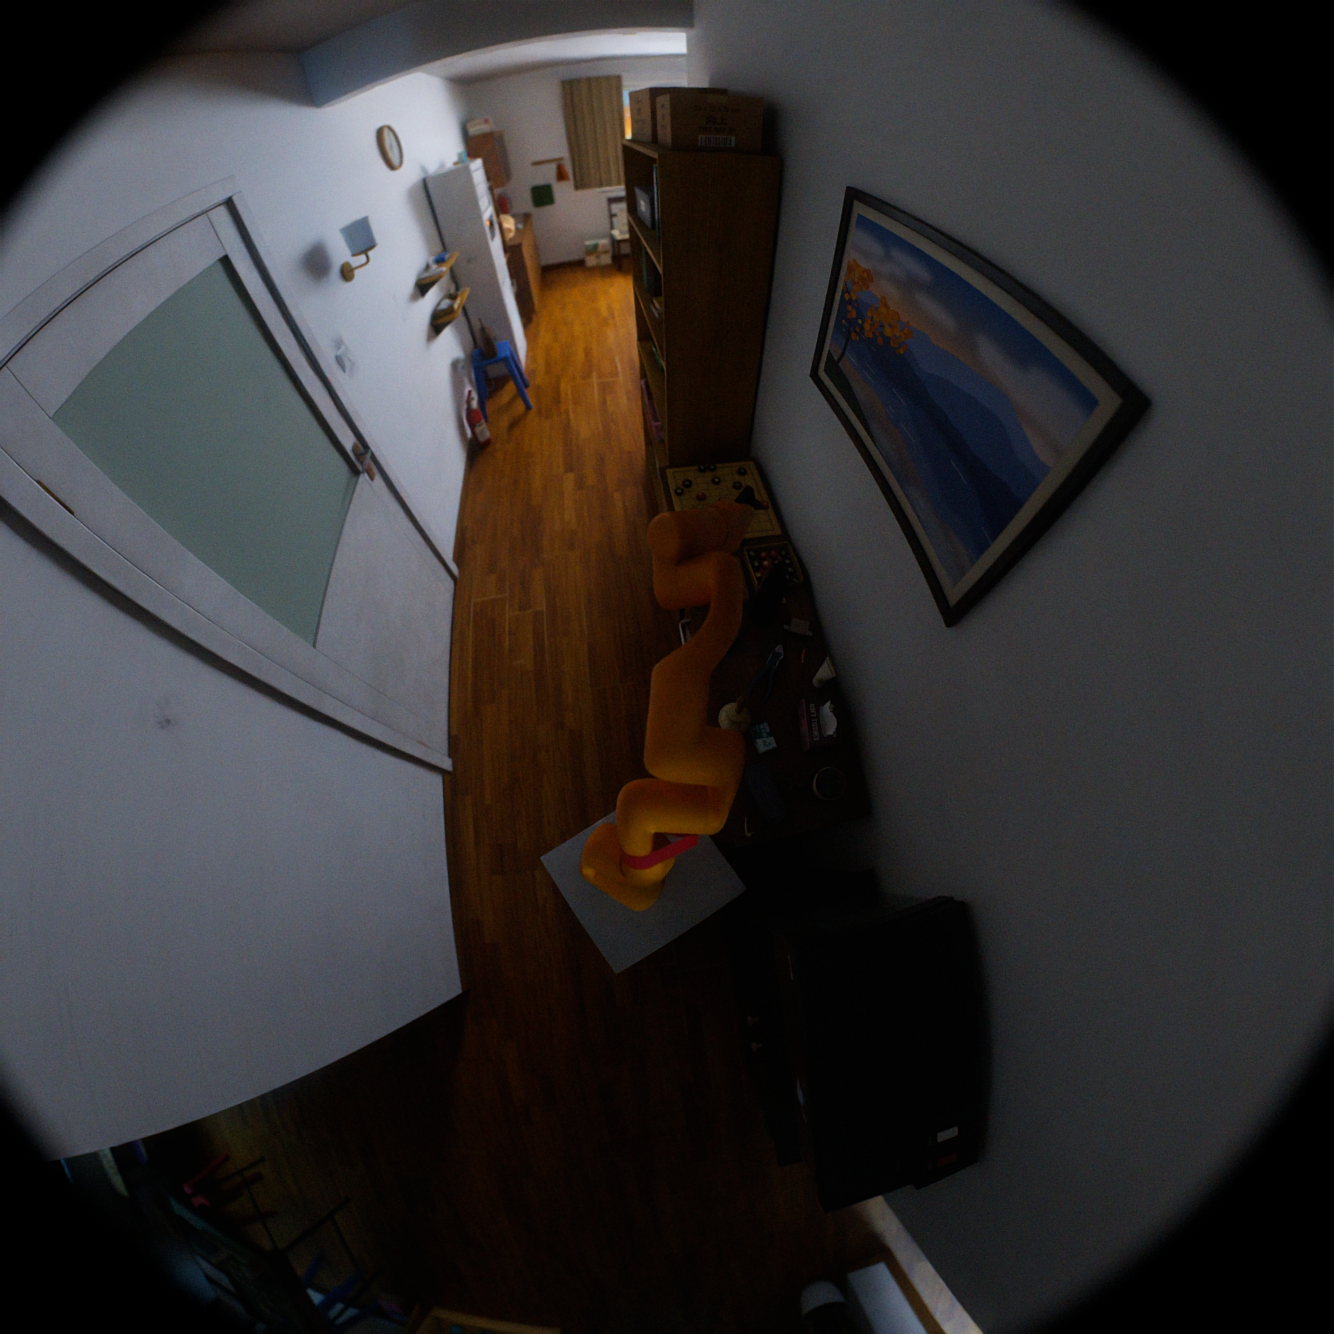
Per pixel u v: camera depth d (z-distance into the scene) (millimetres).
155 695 532
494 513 2497
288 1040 580
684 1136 1205
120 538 449
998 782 556
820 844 1436
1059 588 406
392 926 1168
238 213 495
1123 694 321
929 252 413
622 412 2818
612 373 3040
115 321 303
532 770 1896
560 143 2754
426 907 1411
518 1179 1092
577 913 1083
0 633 196
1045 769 453
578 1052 1395
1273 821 118
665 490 1446
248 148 395
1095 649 359
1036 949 426
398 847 1346
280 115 416
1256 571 143
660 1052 1389
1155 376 193
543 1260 839
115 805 393
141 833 436
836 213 578
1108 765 342
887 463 731
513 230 2745
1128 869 293
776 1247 852
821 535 1126
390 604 1592
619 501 2474
